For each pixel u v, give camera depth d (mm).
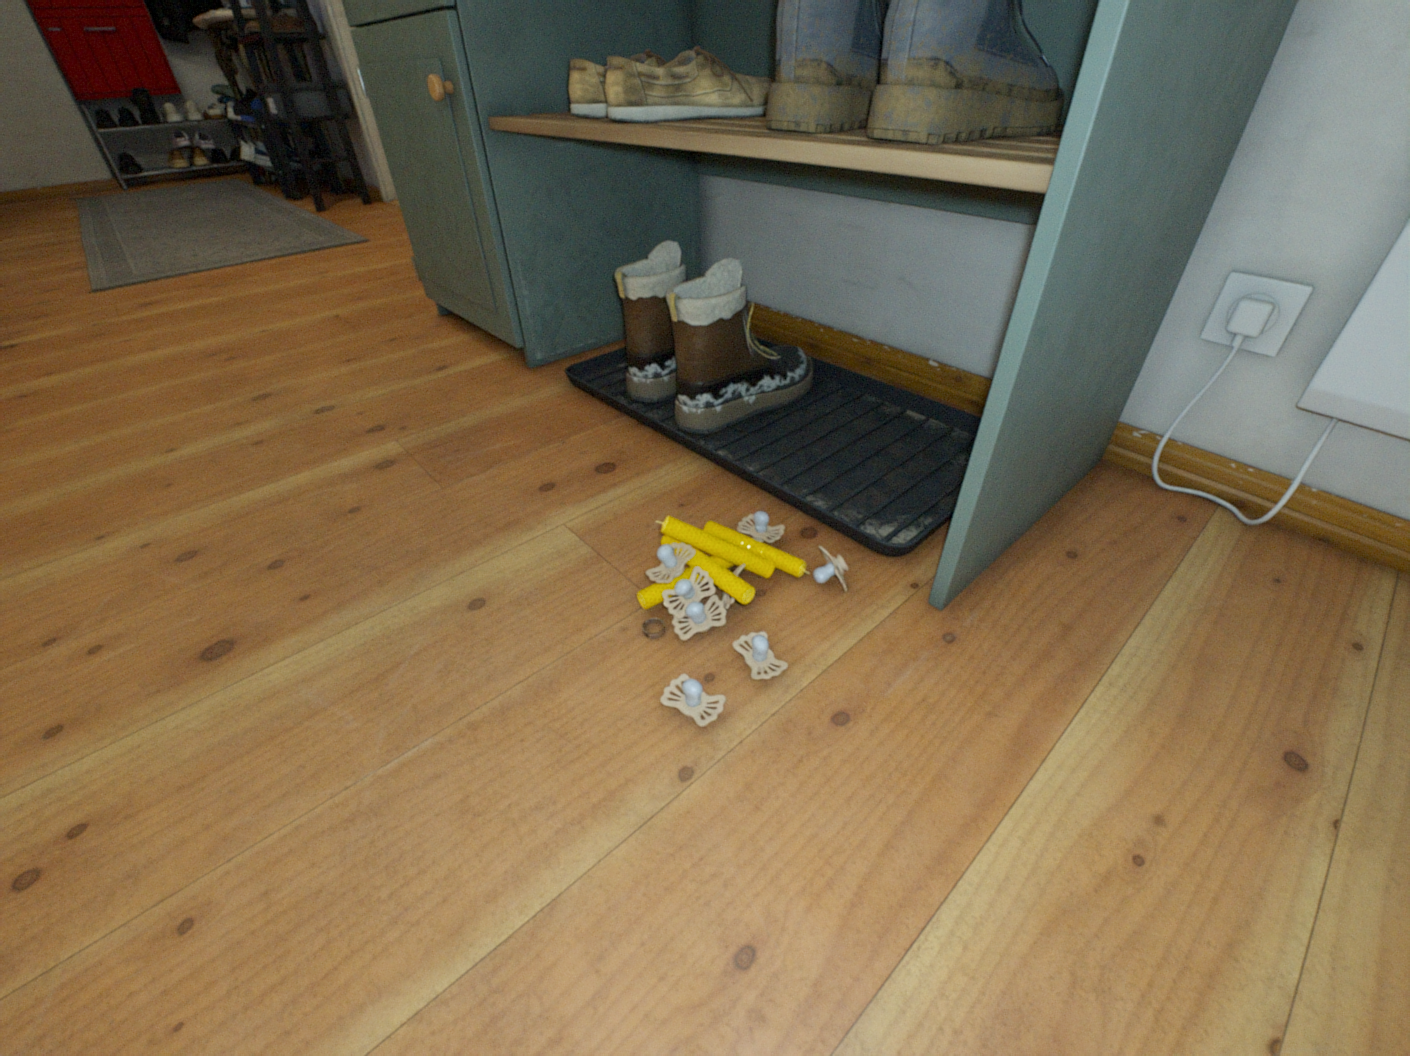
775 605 659
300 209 2634
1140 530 756
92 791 490
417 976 389
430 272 1310
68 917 414
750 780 498
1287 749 510
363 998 379
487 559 725
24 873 437
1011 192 812
